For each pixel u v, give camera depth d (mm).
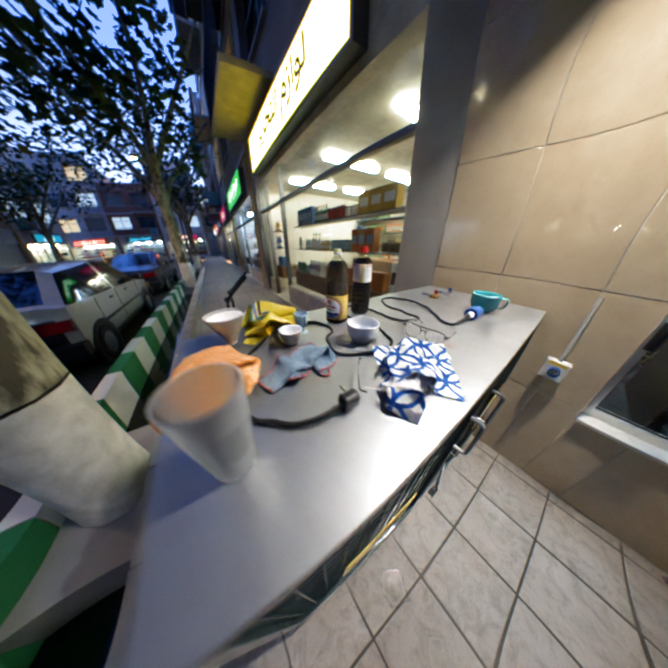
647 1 450
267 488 213
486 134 822
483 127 822
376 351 478
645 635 542
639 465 645
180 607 126
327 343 537
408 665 510
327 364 437
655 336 498
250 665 512
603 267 637
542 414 931
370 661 520
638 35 462
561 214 700
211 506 194
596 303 666
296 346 523
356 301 719
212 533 173
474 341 539
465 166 944
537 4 567
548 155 674
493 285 999
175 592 133
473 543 793
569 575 654
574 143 603
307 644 555
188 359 416
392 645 548
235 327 493
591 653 514
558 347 821
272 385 366
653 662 513
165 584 137
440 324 656
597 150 564
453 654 522
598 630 545
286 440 271
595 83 524
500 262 943
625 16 470
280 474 228
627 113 496
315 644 555
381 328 628
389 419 302
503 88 711
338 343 537
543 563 696
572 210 668
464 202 1003
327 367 423
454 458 1177
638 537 679
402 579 706
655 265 529
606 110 523
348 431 284
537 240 792
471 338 557
